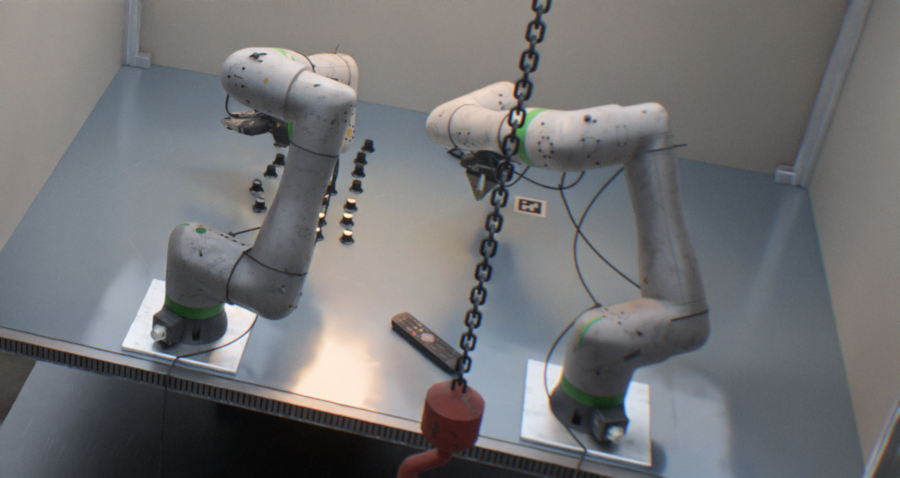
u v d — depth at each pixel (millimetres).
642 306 2909
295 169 2921
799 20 3646
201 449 3630
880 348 2956
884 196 3129
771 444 2962
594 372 2882
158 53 4239
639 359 2875
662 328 2883
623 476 2868
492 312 3302
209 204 3634
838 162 3559
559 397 2980
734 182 3829
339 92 2879
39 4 3352
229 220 3577
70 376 3847
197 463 3587
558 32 3848
